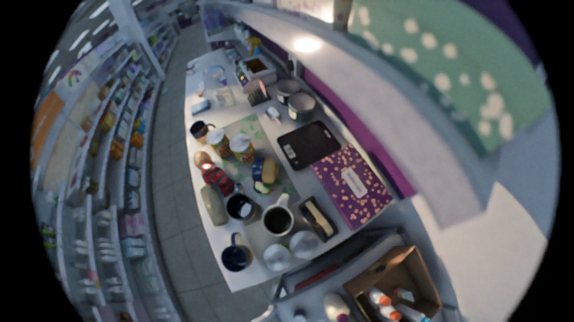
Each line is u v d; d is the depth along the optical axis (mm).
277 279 1089
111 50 805
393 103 101
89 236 361
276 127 668
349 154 503
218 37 1066
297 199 526
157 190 1428
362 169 478
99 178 685
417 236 437
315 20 162
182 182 1485
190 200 1396
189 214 1327
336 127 657
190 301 902
